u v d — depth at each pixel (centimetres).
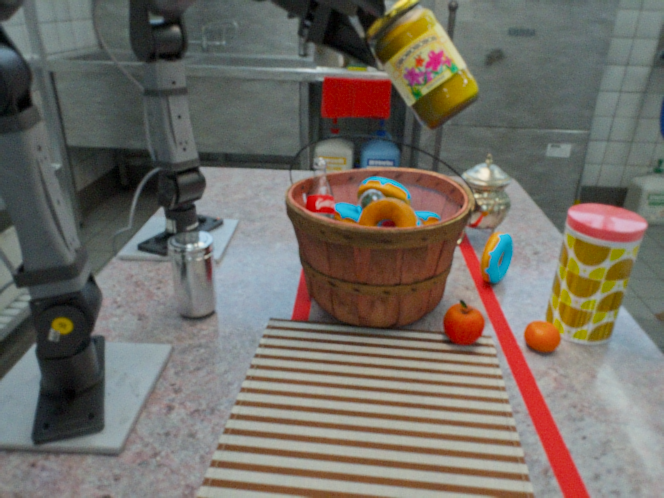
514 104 247.5
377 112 256.7
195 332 81.1
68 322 59.7
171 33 92.3
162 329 81.6
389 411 66.5
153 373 70.3
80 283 59.1
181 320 83.9
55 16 280.2
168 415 65.2
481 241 114.9
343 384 70.8
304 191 90.5
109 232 297.6
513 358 77.7
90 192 325.2
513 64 240.0
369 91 252.6
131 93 267.9
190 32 319.5
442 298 92.6
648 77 320.0
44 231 55.3
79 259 59.4
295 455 59.7
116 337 79.3
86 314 60.6
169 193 101.2
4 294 183.9
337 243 73.6
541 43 235.6
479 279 99.3
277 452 60.0
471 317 76.6
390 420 65.1
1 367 190.4
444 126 253.7
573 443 63.1
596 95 244.0
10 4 47.7
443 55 65.6
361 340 79.9
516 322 86.5
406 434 63.1
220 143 276.9
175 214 104.4
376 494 55.4
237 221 117.7
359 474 57.6
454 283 97.6
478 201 106.1
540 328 78.6
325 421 64.6
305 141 273.7
